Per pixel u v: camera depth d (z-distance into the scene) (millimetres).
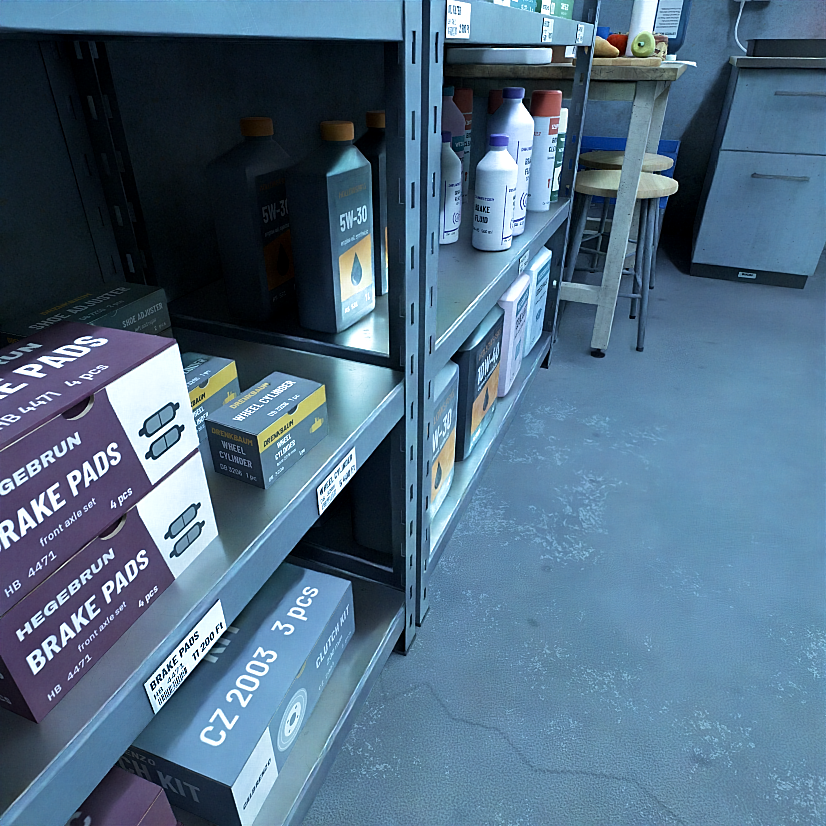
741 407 1521
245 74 930
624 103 2743
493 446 1208
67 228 707
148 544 384
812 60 1894
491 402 1230
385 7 456
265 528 461
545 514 1169
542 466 1304
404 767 758
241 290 788
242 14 319
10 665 304
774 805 722
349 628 791
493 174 1019
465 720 811
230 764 569
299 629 701
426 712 820
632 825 702
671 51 1962
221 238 759
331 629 727
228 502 487
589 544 1099
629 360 1748
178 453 397
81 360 349
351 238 744
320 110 1138
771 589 1009
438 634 929
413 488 762
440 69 569
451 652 902
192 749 581
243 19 320
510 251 1092
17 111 628
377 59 1297
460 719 812
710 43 2521
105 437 334
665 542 1104
